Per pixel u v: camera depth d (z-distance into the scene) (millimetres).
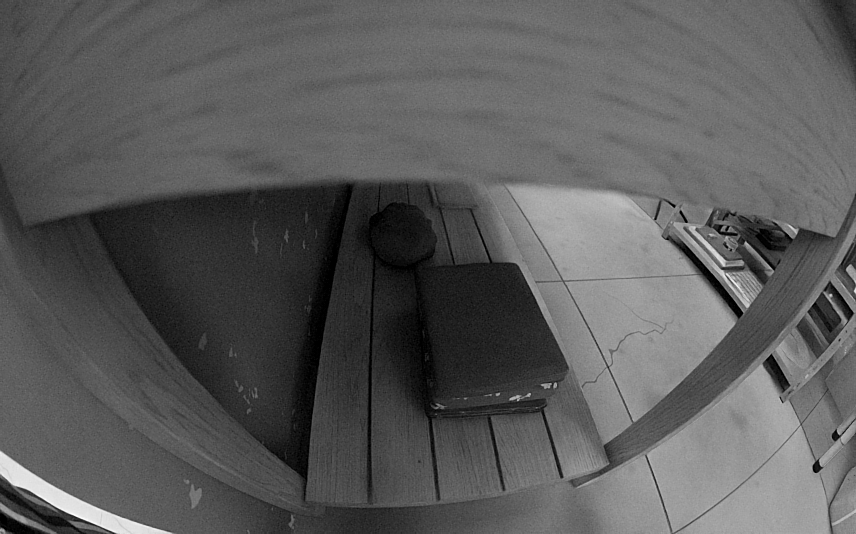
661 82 56
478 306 579
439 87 58
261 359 470
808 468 362
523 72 56
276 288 564
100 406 132
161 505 161
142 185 60
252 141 60
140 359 137
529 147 68
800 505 278
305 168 66
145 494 147
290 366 615
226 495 277
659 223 1550
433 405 482
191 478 222
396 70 55
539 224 1398
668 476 536
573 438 489
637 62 53
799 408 565
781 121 58
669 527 431
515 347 509
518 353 499
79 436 101
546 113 63
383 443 479
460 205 1087
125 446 146
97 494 95
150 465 169
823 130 55
